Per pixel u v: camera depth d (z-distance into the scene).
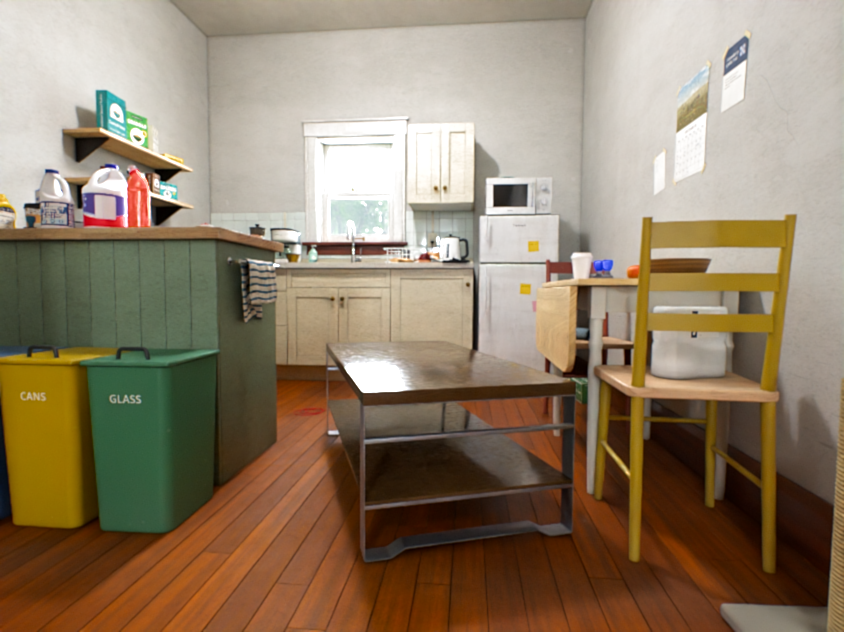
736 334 1.656
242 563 1.239
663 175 2.294
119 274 1.724
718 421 1.625
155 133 3.324
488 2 3.711
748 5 1.607
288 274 3.698
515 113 4.013
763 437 1.220
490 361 1.764
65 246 1.739
